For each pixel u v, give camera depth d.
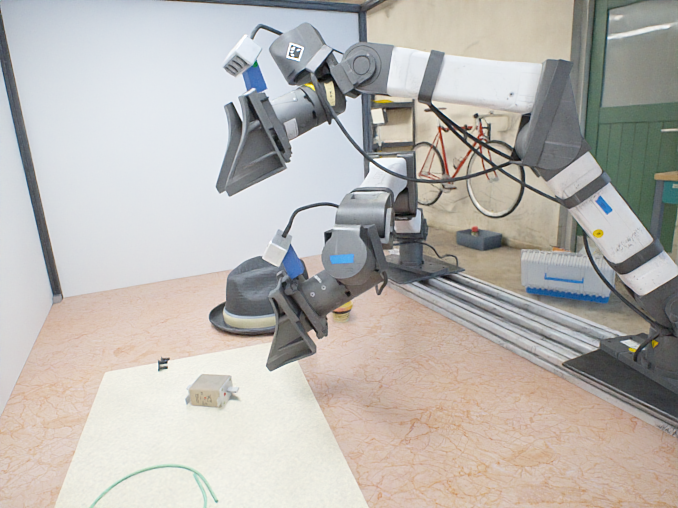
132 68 1.130
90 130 1.120
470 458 0.523
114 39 1.099
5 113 0.975
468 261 3.751
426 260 1.214
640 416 0.570
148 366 0.776
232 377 0.726
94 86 1.103
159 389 0.700
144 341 0.887
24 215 0.999
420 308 0.980
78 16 1.056
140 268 1.246
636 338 0.691
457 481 0.489
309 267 1.336
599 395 0.621
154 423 0.614
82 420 0.635
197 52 1.186
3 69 1.002
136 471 0.518
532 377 0.685
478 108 4.209
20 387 0.733
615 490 0.462
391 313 0.962
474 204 4.115
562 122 0.514
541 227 3.791
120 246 1.211
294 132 0.583
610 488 0.465
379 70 0.554
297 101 0.573
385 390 0.673
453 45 4.360
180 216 1.261
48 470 0.536
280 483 0.495
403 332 0.867
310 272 1.286
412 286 1.032
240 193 1.320
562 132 0.517
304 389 0.680
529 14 3.542
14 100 1.027
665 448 0.517
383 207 0.605
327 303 0.602
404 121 5.295
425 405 0.631
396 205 0.843
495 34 3.880
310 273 1.276
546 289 2.885
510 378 0.686
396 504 0.463
